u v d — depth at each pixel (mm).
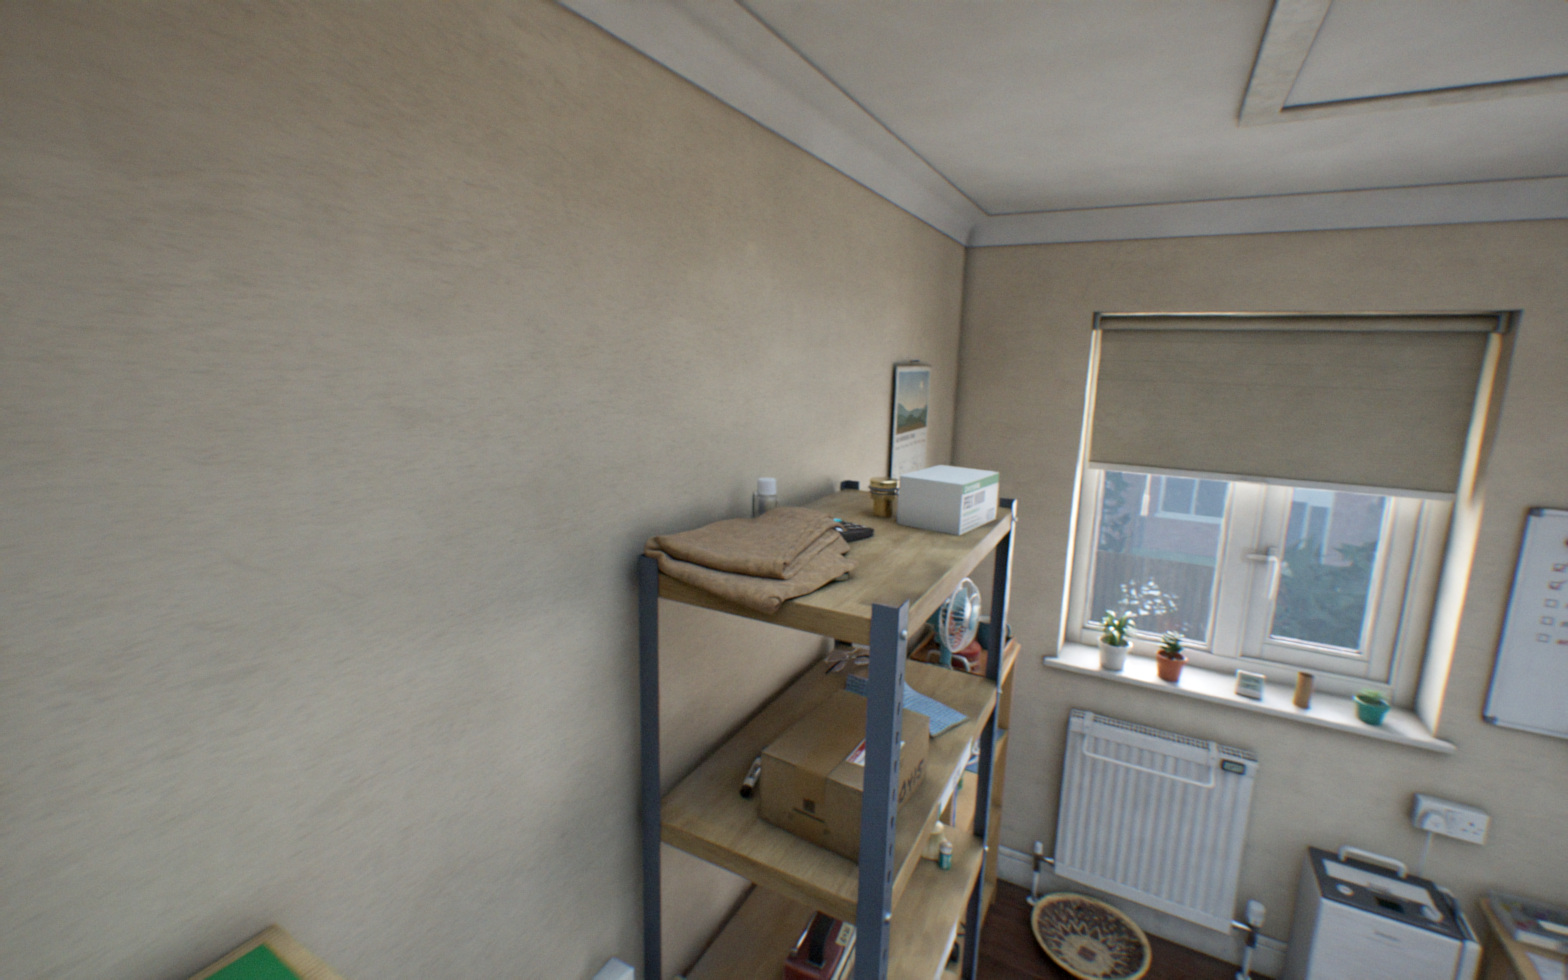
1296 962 2037
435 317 673
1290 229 1920
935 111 1297
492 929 819
